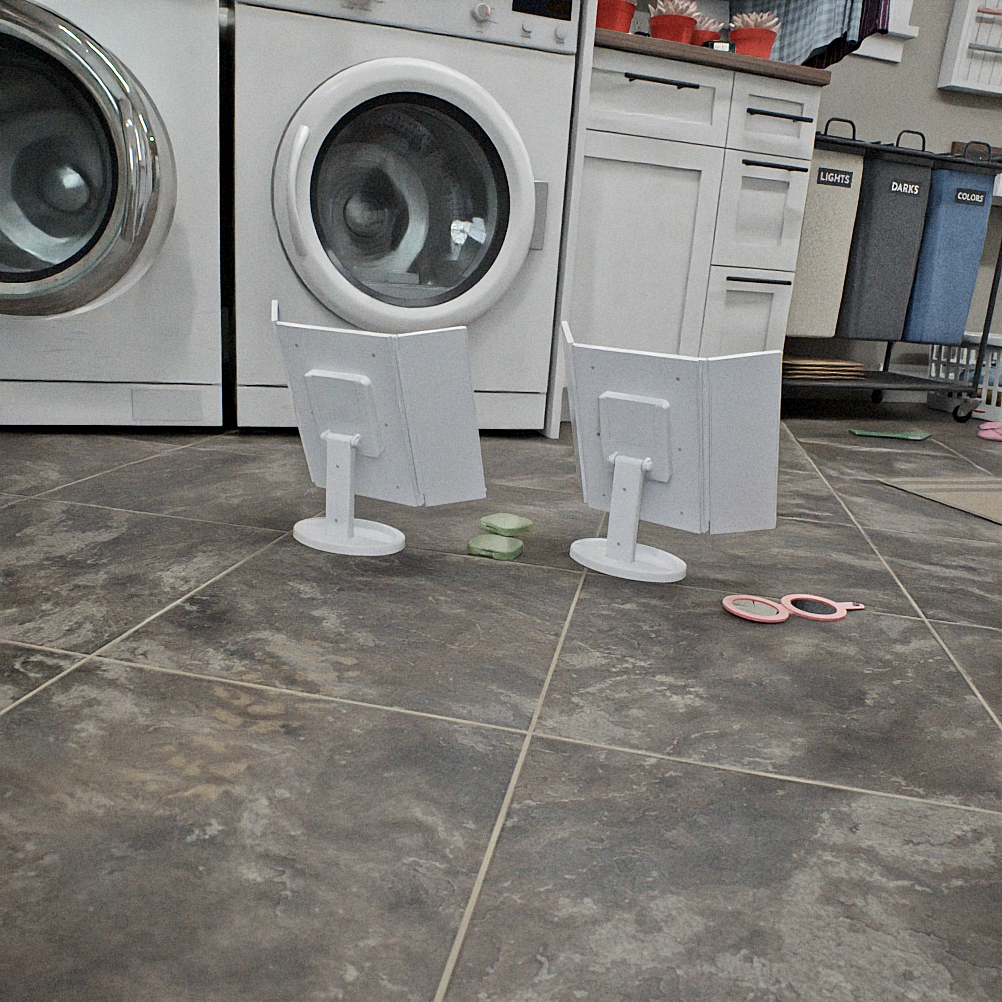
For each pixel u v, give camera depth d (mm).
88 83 1378
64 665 754
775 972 469
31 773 597
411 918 491
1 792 573
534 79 1750
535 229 1802
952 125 2969
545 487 1514
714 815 607
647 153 2020
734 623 959
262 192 1644
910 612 1032
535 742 685
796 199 2179
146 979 435
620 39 1902
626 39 1906
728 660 862
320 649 821
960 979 475
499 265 1781
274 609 906
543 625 914
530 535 1227
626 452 1085
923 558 1255
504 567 1085
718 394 994
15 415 1612
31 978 433
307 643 832
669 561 1138
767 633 937
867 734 735
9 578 937
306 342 1060
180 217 1610
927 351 3200
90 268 1450
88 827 546
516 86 1742
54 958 444
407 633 870
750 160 2071
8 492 1255
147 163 1419
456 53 1688
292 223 1596
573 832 578
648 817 600
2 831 536
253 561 1044
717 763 674
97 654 779
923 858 574
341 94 1595
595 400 1090
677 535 1280
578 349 1065
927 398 3069
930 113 2928
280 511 1257
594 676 805
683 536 1277
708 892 529
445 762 648
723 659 864
